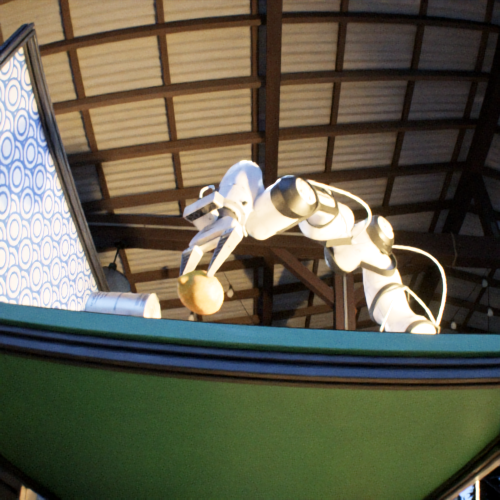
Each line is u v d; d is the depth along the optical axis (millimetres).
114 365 602
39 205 1595
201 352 594
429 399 680
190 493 1198
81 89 3045
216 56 3112
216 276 4800
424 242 3355
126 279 3215
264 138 3518
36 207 1573
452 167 4045
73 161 3377
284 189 1095
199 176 3845
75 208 1836
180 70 3143
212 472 1017
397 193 4365
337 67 3263
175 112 3382
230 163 3806
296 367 581
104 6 2690
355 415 730
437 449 848
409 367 585
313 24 3054
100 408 795
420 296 5268
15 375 742
